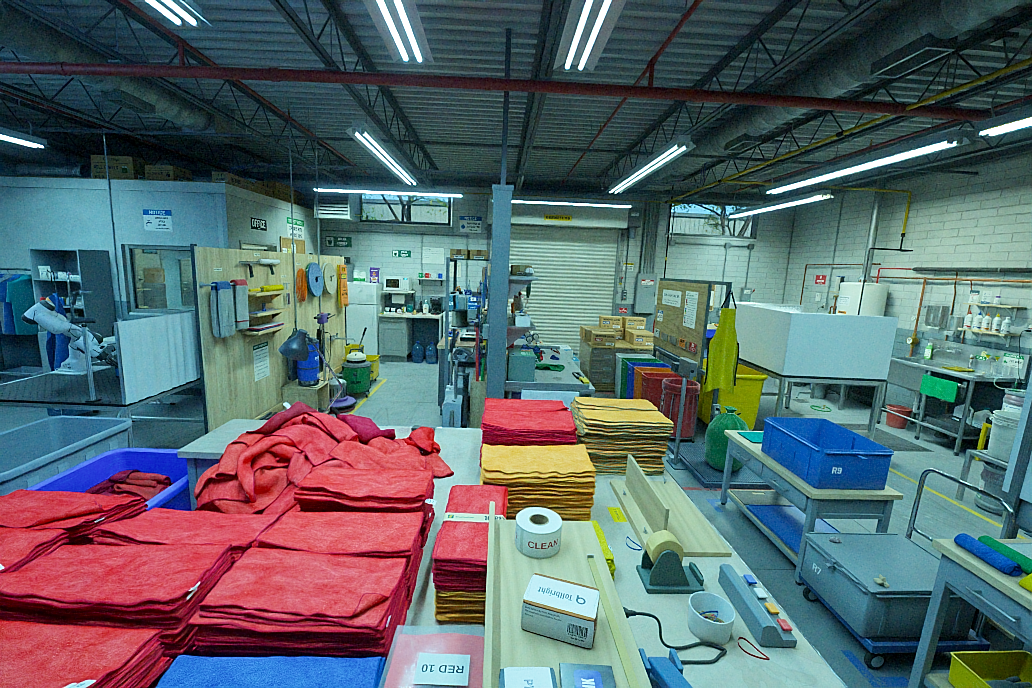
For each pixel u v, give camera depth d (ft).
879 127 12.112
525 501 4.932
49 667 2.388
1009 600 4.852
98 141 22.072
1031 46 9.771
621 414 6.677
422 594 3.944
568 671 1.998
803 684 3.172
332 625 2.876
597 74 12.792
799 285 26.641
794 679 3.212
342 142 20.936
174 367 10.838
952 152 17.533
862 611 6.589
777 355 15.423
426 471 4.903
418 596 3.918
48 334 14.742
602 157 21.761
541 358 15.301
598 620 2.365
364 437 6.159
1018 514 6.561
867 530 10.491
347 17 10.199
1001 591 4.938
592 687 1.922
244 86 12.133
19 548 3.252
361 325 25.903
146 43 11.561
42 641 2.561
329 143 21.376
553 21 7.726
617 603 2.494
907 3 8.590
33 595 2.821
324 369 17.552
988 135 10.128
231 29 10.763
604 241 27.162
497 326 11.267
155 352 10.192
